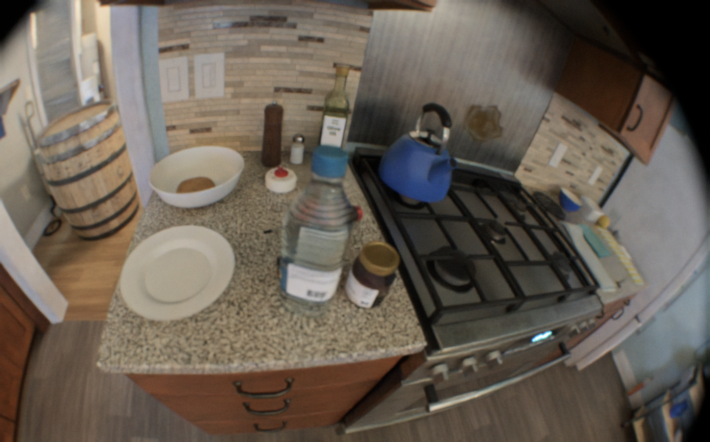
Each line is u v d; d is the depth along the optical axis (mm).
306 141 761
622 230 994
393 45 553
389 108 709
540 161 896
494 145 835
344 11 467
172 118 612
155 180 533
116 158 1371
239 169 590
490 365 502
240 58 531
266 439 1074
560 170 938
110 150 1298
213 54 501
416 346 429
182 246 480
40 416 824
